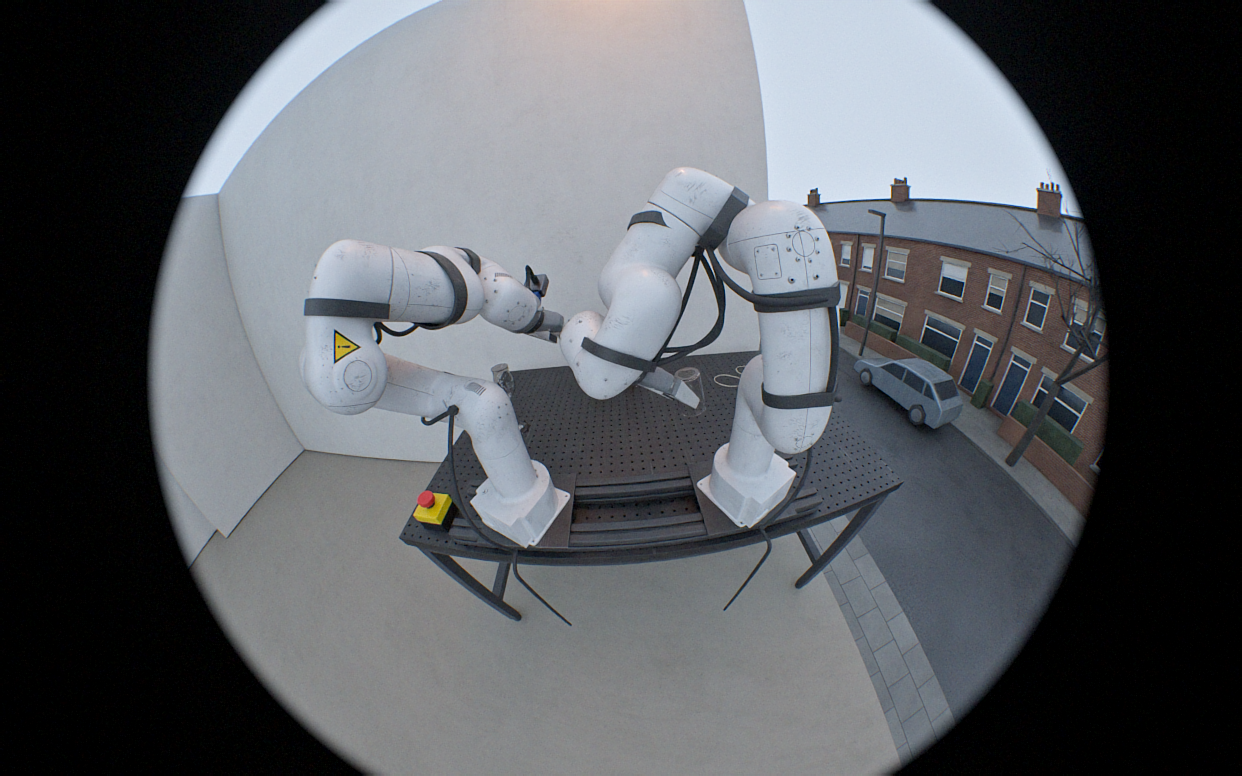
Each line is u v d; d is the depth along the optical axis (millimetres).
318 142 536
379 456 1545
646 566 979
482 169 833
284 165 506
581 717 431
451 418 309
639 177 907
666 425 749
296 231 738
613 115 774
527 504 392
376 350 179
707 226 257
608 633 723
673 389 422
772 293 189
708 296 1155
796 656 528
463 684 469
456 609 745
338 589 629
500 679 522
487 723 357
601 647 673
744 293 208
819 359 199
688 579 906
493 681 509
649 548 427
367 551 881
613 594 871
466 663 548
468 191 869
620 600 847
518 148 810
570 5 465
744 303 1175
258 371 1065
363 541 927
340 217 789
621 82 699
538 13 473
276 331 982
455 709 372
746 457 391
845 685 360
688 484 509
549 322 467
